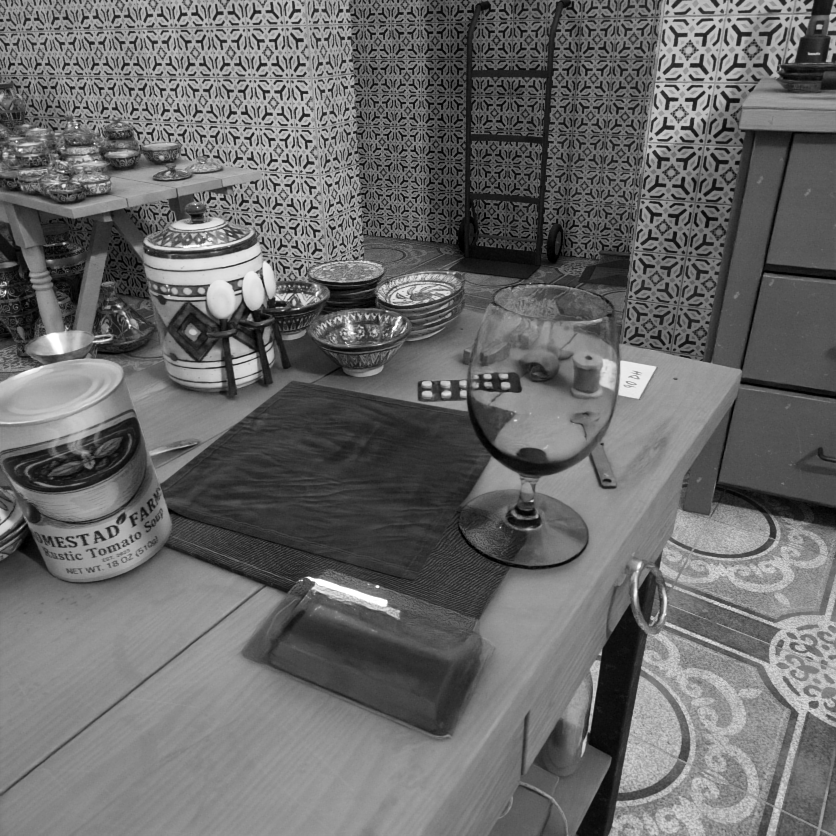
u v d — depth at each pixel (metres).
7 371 2.457
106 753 0.336
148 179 1.973
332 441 0.580
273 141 2.476
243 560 0.450
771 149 1.284
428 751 0.334
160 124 2.649
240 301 0.633
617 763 0.913
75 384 0.423
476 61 3.287
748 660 1.291
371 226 3.907
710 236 2.014
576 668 0.530
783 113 1.227
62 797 0.317
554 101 3.221
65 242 2.602
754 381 1.496
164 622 0.409
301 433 0.593
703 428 0.594
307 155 2.445
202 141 2.602
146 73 2.574
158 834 0.302
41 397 0.412
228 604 0.421
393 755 0.332
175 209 2.276
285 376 0.694
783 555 1.540
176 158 2.189
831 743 1.141
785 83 1.422
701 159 1.938
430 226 3.757
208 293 0.611
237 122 2.505
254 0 2.277
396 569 0.438
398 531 0.470
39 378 0.435
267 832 0.302
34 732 0.347
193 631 0.403
